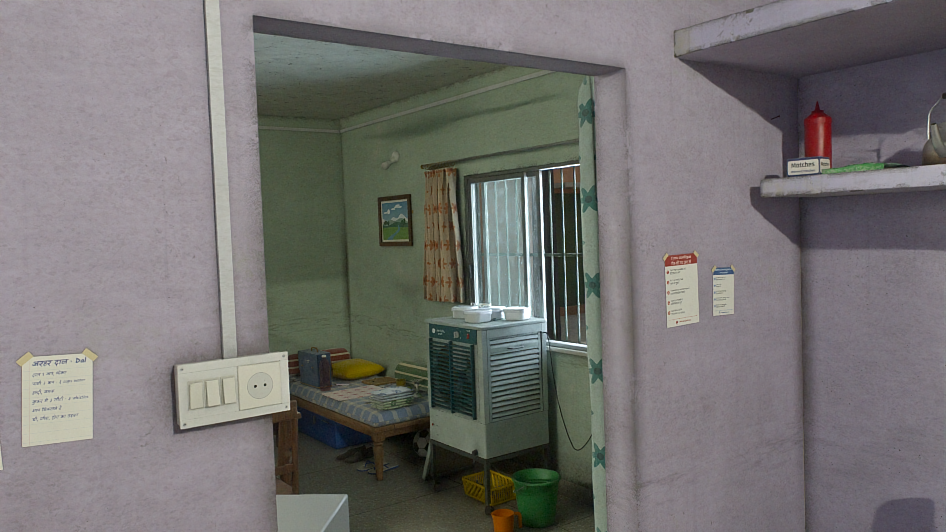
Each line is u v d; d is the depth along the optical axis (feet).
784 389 8.341
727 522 7.759
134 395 4.367
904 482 7.712
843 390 8.178
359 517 14.077
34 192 4.057
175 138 4.484
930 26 6.333
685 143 7.273
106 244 4.270
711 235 7.532
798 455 8.534
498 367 13.960
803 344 8.520
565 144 14.252
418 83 16.967
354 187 21.320
